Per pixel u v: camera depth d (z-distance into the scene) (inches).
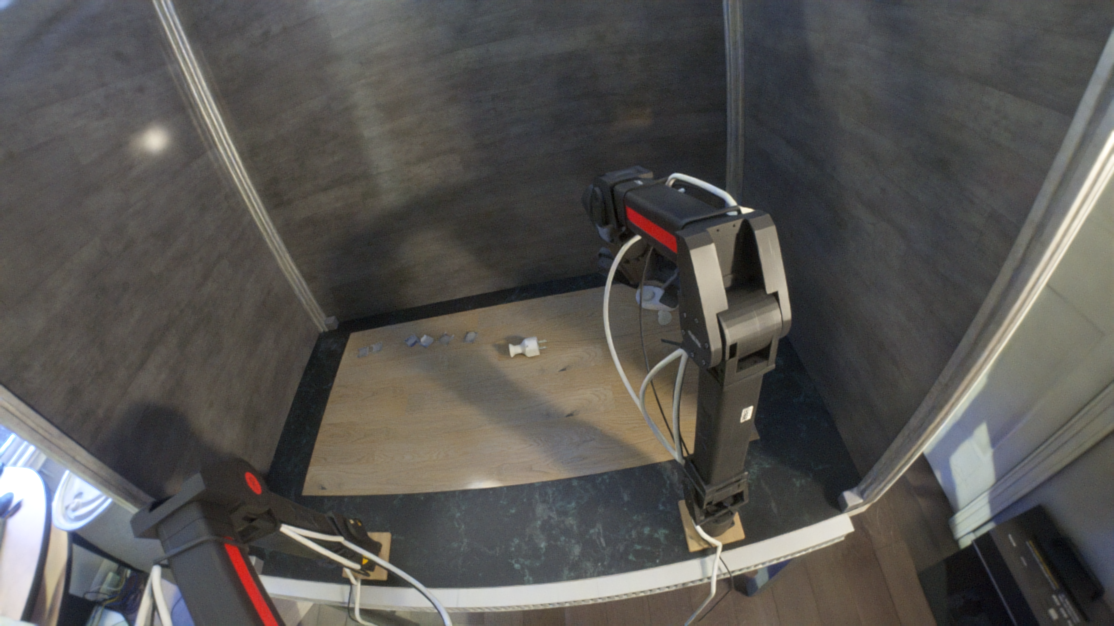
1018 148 8.70
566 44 27.56
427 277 40.71
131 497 15.83
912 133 13.67
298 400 35.65
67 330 14.30
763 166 29.96
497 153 33.16
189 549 8.40
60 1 12.42
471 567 22.90
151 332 20.45
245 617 7.92
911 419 15.69
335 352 39.85
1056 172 7.02
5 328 10.97
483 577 22.34
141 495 16.37
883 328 18.92
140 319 19.63
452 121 30.94
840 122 18.77
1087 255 20.59
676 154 34.08
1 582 20.92
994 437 32.94
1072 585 18.80
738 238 13.06
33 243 12.56
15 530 25.70
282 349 35.60
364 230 36.57
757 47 24.83
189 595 7.77
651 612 41.98
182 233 24.02
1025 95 7.86
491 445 29.40
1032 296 9.19
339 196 34.00
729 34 26.20
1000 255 10.46
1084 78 5.95
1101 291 19.69
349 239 36.99
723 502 20.14
